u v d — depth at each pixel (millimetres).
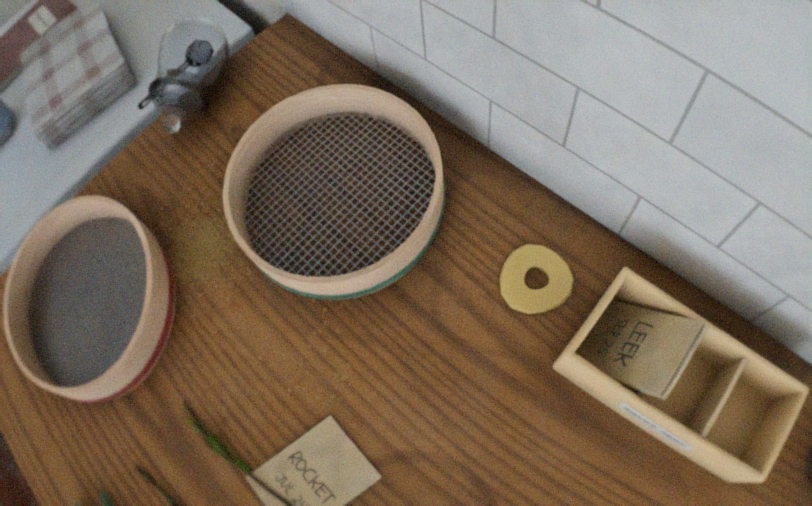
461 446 358
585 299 428
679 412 363
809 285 324
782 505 310
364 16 500
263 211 472
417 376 391
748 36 242
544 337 410
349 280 393
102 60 590
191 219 464
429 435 363
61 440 323
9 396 335
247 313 415
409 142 518
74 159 558
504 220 471
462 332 412
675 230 397
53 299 403
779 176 286
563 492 335
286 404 372
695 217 369
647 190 389
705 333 359
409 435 363
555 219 471
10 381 344
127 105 609
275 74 569
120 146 585
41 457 308
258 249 450
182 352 389
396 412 373
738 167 307
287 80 564
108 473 314
